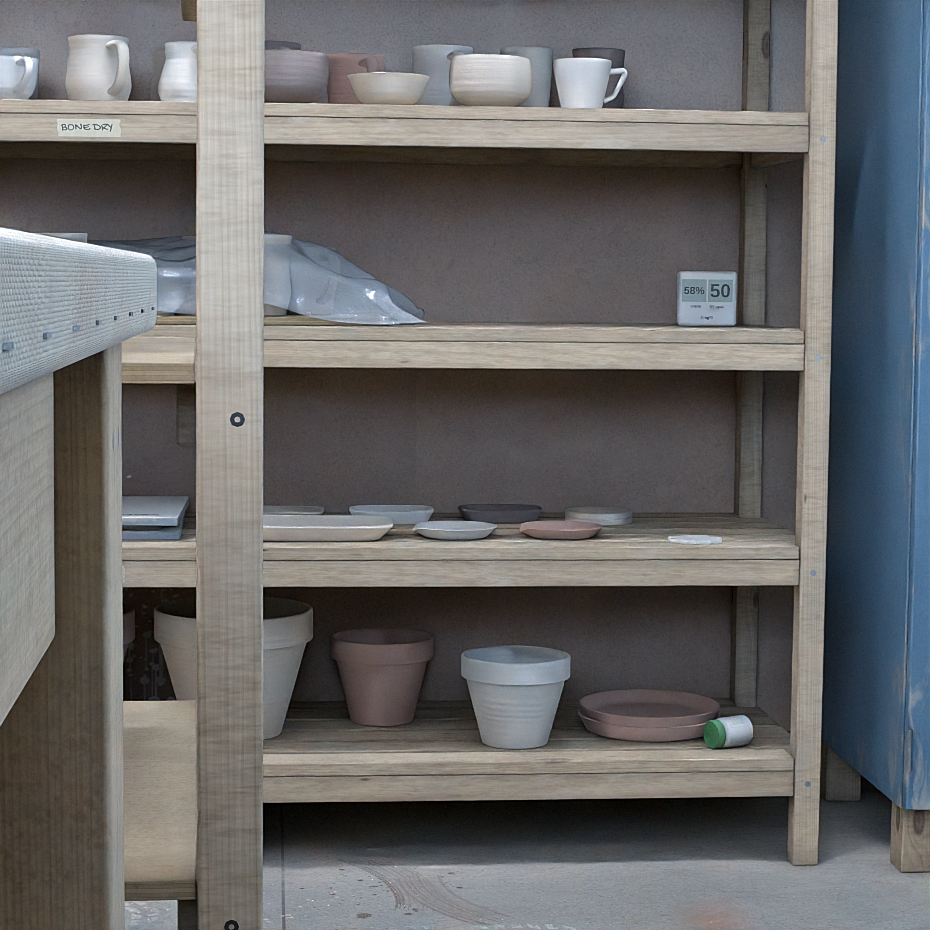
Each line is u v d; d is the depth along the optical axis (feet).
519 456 11.438
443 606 11.470
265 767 9.945
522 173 11.310
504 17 11.232
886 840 10.682
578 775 10.082
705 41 11.337
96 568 3.247
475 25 11.222
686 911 9.450
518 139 9.801
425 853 10.373
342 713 11.118
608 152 11.263
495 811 11.211
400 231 11.279
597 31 11.282
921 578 9.843
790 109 11.409
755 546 10.070
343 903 9.524
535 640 11.531
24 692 3.254
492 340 9.870
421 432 11.380
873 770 10.444
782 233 11.462
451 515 11.266
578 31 11.273
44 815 3.272
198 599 4.004
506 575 9.969
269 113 9.691
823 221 9.947
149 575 9.821
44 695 3.257
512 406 11.412
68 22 11.033
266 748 10.269
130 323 2.924
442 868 10.111
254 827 4.052
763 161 10.983
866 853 10.435
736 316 11.478
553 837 10.696
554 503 11.476
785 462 11.571
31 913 3.284
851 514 10.865
